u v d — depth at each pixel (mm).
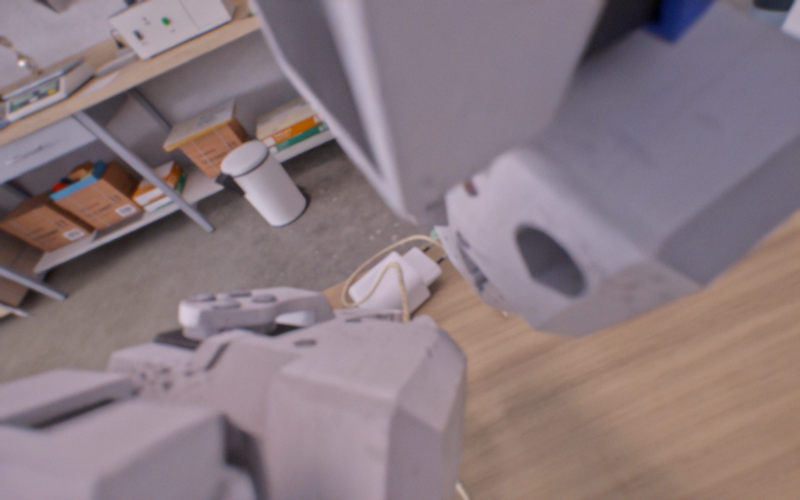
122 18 1362
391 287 235
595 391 192
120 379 51
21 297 2018
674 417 174
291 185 1815
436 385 52
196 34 1473
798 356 175
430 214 82
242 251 1843
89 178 1808
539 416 192
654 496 158
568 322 52
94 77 1656
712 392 176
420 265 256
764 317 191
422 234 1525
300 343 60
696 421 171
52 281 2253
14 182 2070
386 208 1717
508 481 177
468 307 250
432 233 1459
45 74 1551
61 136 1469
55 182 2143
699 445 165
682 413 174
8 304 1938
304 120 1933
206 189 1977
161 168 2082
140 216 2000
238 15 1571
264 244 1825
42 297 2156
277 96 2208
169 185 1807
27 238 1942
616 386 190
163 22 1405
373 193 1832
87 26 1694
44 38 1675
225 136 1886
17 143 1437
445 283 269
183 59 1394
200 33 1558
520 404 199
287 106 2057
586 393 193
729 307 199
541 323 56
